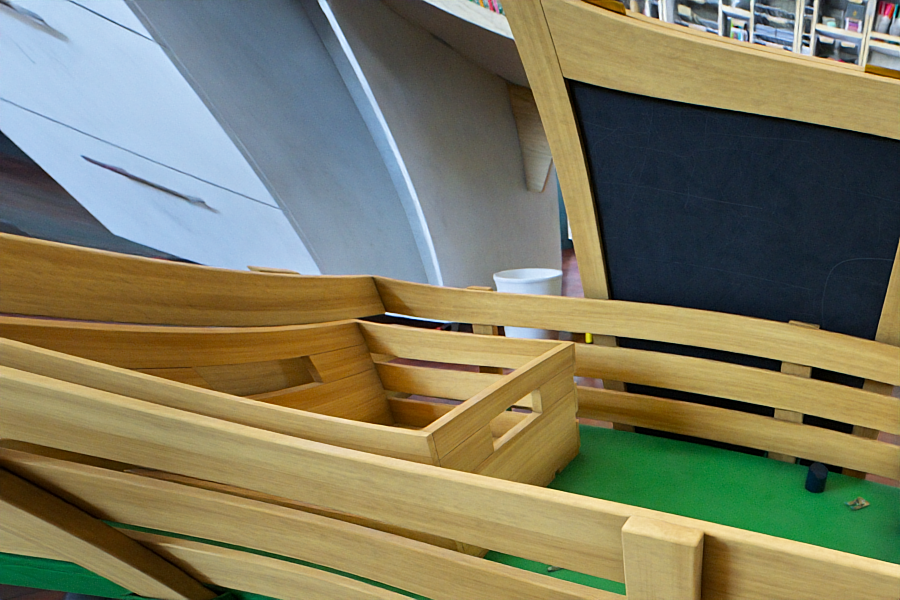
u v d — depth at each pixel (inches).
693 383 26.29
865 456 27.63
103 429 10.75
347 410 22.50
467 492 10.21
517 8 14.93
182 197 54.94
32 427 11.07
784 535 23.48
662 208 19.74
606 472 25.24
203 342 17.41
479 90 56.63
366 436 14.26
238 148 52.03
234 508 12.01
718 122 16.36
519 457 20.33
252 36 53.06
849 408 25.98
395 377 23.88
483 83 57.02
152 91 50.89
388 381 24.07
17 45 51.74
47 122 55.20
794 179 17.87
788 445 27.92
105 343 15.88
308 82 56.42
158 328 16.80
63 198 81.77
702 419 27.63
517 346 22.35
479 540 11.13
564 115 16.77
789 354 24.57
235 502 11.96
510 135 61.88
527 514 10.36
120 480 11.96
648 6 108.37
